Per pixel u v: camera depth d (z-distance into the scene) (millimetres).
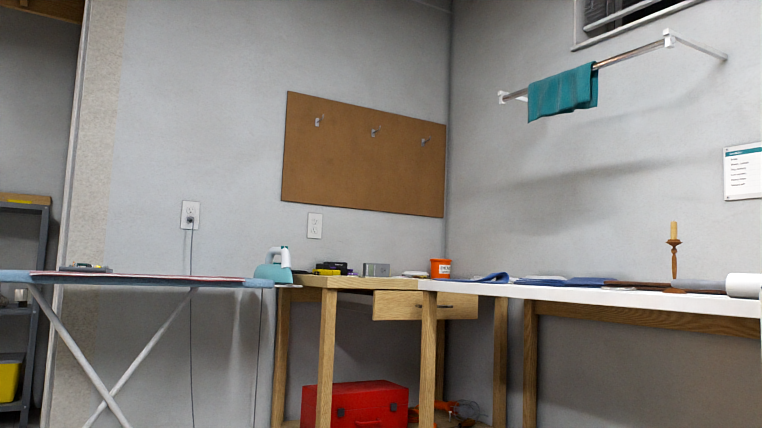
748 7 1683
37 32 3518
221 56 2328
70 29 3617
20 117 3439
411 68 2841
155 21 2199
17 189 3406
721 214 1697
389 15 2791
